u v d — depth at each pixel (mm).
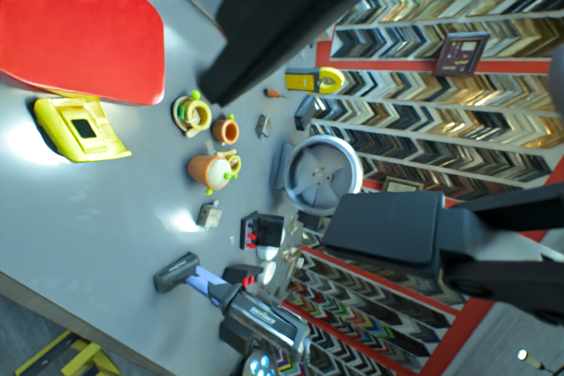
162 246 393
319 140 612
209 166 363
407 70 1616
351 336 2562
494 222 56
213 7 346
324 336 2615
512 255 50
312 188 769
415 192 69
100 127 248
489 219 56
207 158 377
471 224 54
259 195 706
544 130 1333
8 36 160
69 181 244
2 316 760
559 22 1199
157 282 388
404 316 2169
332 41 1812
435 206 60
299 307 2925
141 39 246
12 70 163
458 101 1496
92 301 305
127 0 229
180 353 543
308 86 632
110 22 217
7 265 217
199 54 352
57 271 257
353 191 614
